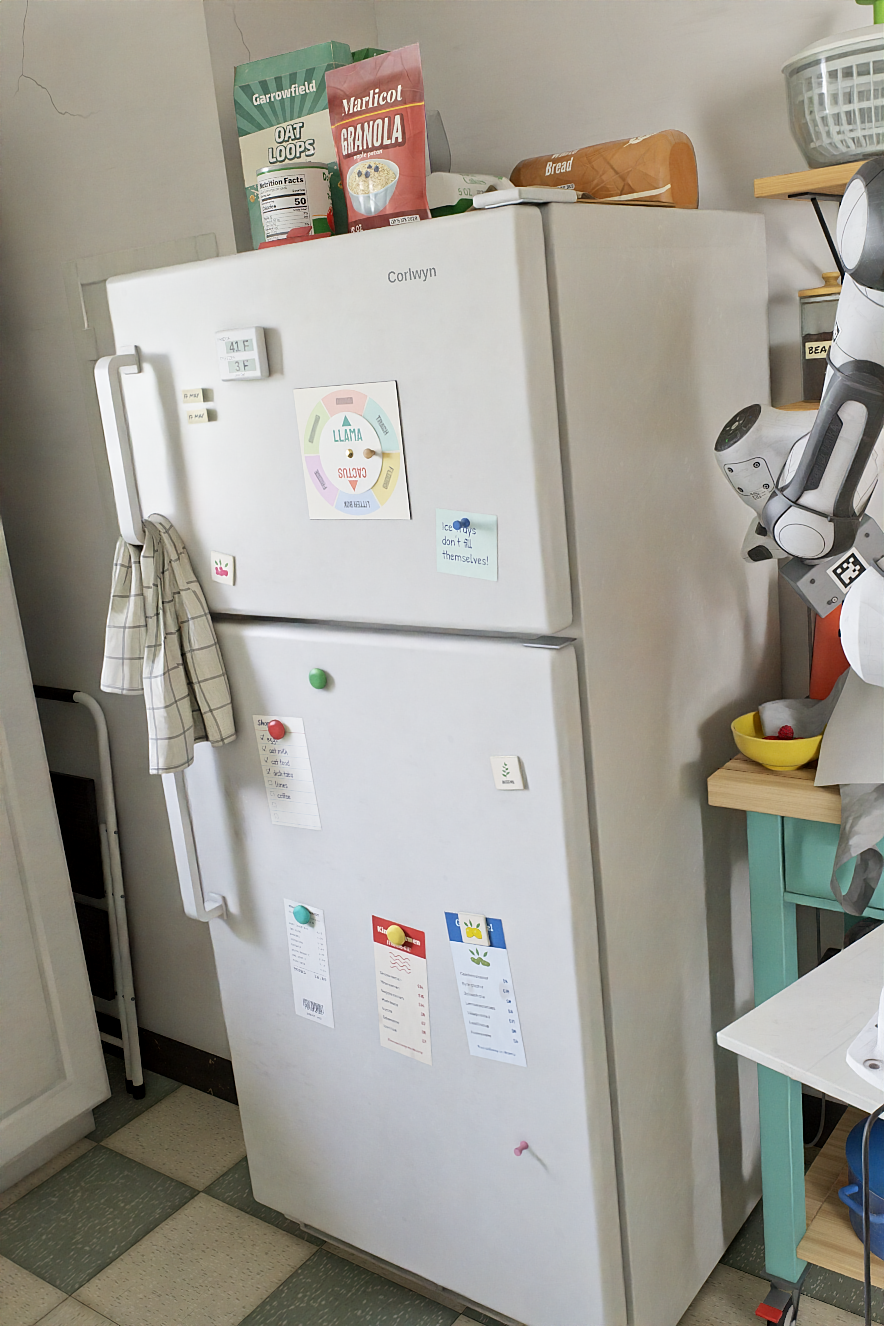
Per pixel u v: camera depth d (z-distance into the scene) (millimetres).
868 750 1520
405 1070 1815
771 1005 1080
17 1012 2307
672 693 1723
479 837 1611
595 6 1990
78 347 2285
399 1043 1807
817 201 1729
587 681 1532
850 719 1566
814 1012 1062
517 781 1545
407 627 1681
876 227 943
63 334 2309
